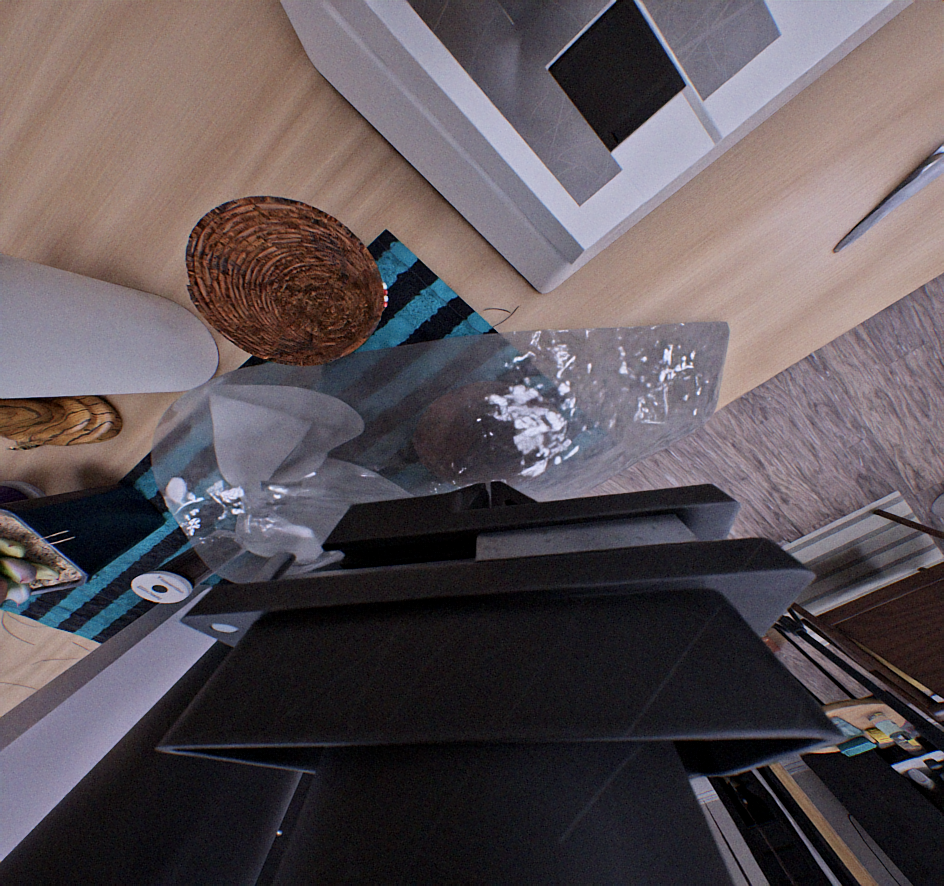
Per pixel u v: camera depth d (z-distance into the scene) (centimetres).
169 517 22.8
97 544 18.1
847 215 17.1
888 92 15.0
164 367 15.7
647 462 111.4
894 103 15.2
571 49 9.2
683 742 6.3
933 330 96.1
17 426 16.3
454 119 9.9
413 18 8.6
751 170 16.1
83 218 15.6
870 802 156.8
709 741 5.9
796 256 17.8
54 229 15.8
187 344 16.5
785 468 115.2
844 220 17.2
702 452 110.7
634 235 17.0
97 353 12.7
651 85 9.6
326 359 14.8
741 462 113.2
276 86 14.0
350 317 17.5
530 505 6.4
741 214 16.9
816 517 125.9
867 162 16.1
